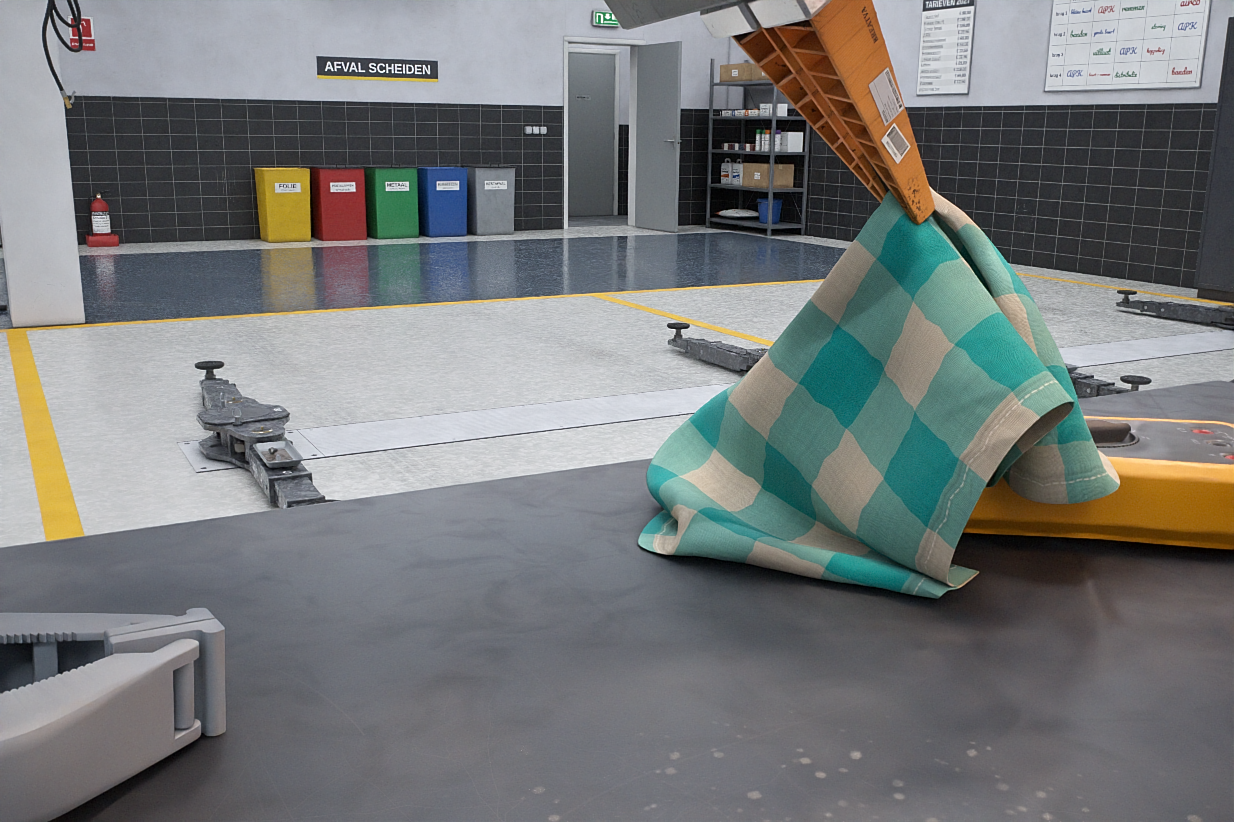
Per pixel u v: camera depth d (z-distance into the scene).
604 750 0.303
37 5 6.435
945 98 11.185
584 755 0.301
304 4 11.815
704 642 0.368
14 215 6.602
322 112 12.119
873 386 0.425
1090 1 9.633
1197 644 0.371
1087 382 5.184
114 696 0.272
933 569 0.396
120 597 0.397
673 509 0.452
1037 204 10.337
